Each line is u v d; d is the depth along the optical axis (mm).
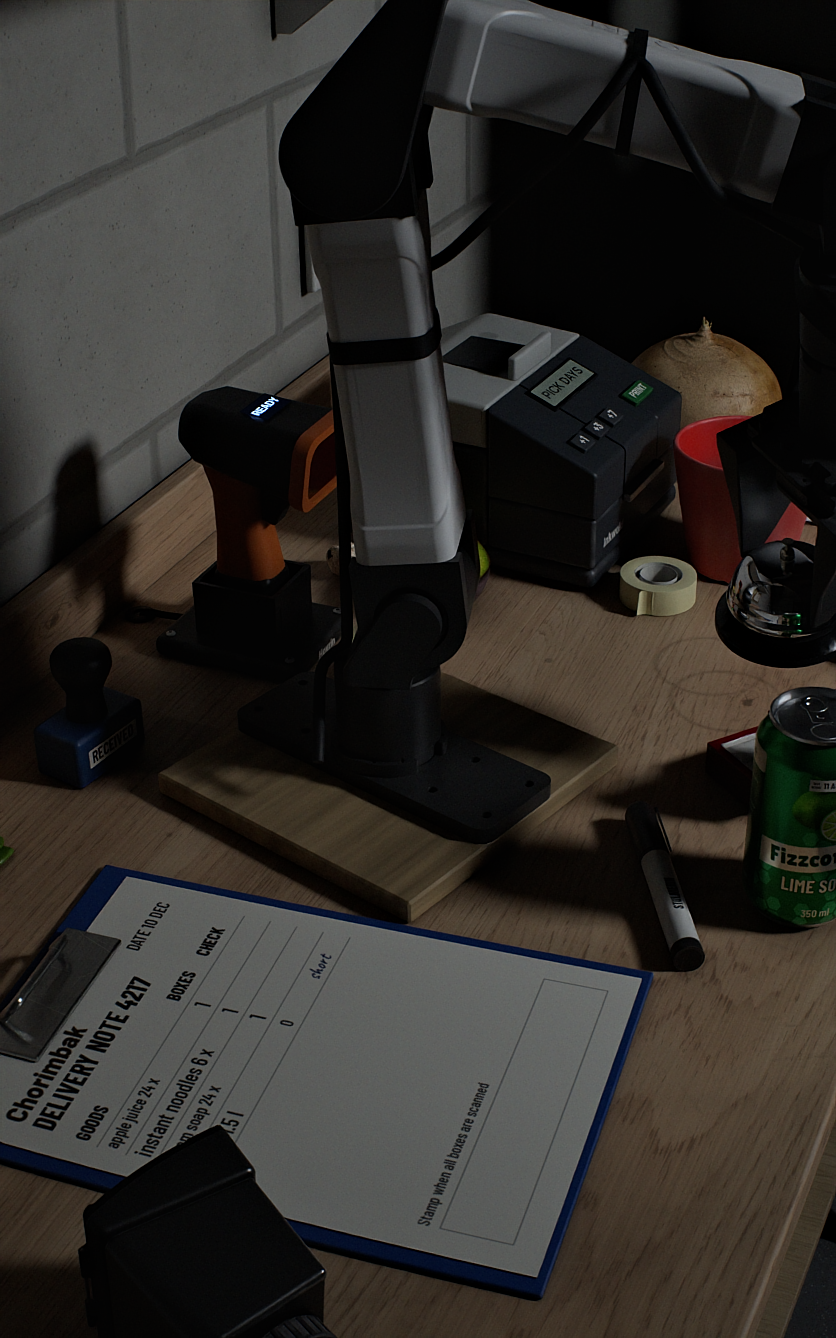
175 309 1317
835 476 946
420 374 950
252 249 1405
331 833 1041
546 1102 868
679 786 1103
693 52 866
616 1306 765
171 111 1252
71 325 1197
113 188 1207
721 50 2393
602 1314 761
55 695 1202
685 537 1337
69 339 1199
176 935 979
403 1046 903
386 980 947
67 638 1237
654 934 983
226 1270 682
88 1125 856
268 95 1374
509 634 1263
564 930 988
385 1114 862
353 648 1053
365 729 1060
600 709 1179
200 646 1227
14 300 1131
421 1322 759
